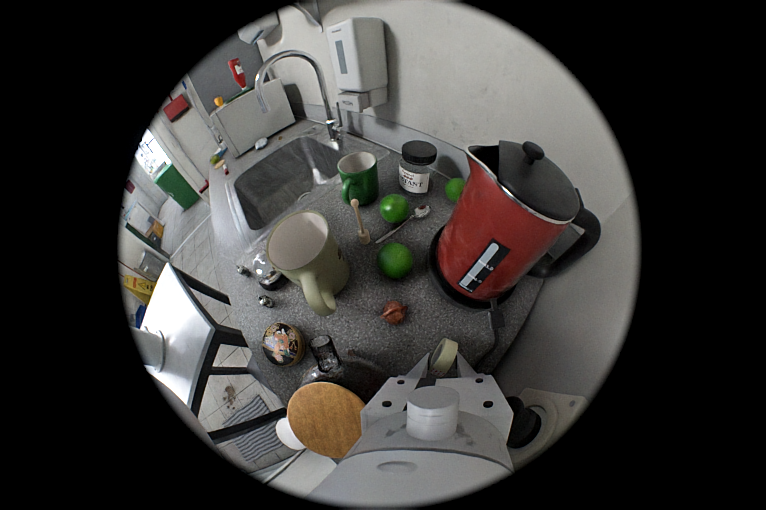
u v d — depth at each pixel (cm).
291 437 53.1
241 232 40.8
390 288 31.4
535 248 14.1
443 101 29.4
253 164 58.9
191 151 119.0
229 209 47.2
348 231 37.9
